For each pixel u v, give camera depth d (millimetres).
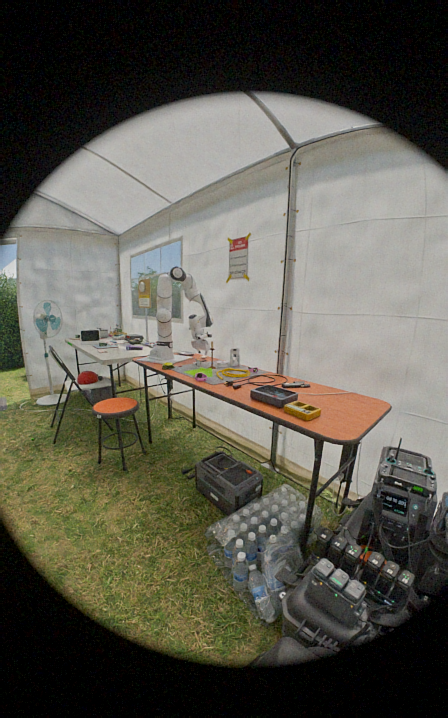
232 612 890
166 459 1923
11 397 2906
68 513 1299
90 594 866
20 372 4092
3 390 3112
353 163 1144
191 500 1494
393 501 793
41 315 2610
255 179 1580
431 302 1048
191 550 1169
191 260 2213
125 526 1271
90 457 1861
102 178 2100
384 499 808
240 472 1445
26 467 1634
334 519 1390
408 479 795
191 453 2025
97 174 2040
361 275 1244
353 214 1212
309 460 1666
